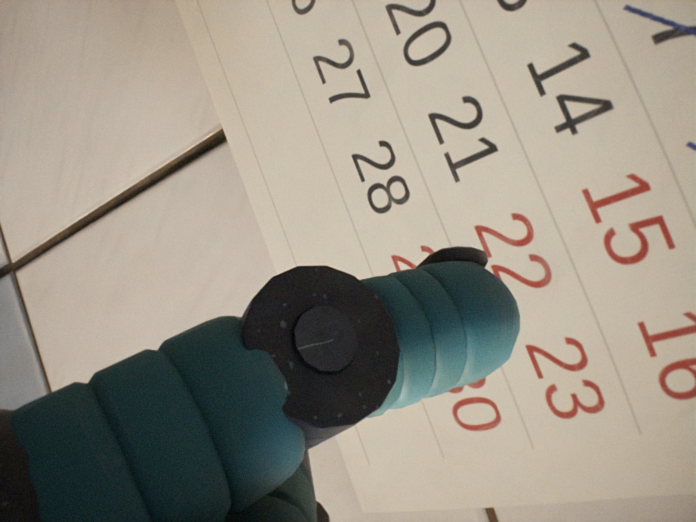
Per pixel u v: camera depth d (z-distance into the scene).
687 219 0.103
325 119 0.148
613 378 0.114
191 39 0.174
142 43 0.191
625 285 0.111
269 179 0.163
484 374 0.066
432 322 0.061
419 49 0.130
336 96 0.145
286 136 0.157
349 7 0.140
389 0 0.133
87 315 0.235
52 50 0.224
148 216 0.202
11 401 0.291
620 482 0.116
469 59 0.124
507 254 0.124
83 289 0.234
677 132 0.102
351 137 0.144
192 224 0.188
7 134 0.255
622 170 0.109
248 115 0.165
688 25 0.099
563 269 0.118
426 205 0.134
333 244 0.152
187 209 0.189
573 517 0.124
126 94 0.200
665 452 0.110
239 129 0.167
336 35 0.143
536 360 0.124
